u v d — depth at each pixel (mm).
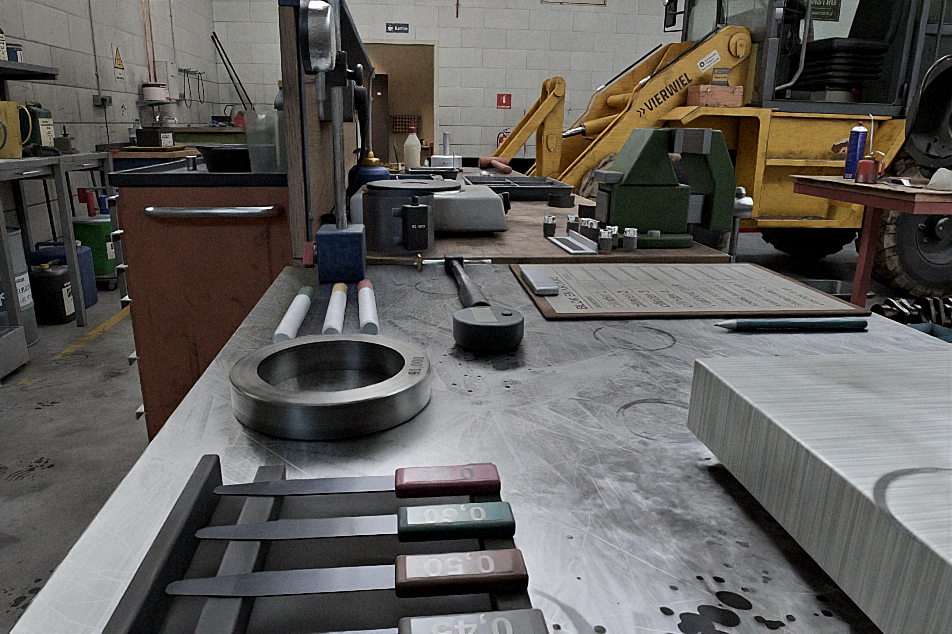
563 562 254
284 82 759
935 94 2571
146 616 195
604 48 8630
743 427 286
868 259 2985
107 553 253
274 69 8238
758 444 274
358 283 648
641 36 8640
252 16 8033
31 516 1766
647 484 311
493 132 8777
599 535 272
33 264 3609
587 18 8497
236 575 214
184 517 236
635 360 479
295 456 333
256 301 1509
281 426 349
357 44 1092
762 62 3922
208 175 1415
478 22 8360
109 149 4846
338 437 350
